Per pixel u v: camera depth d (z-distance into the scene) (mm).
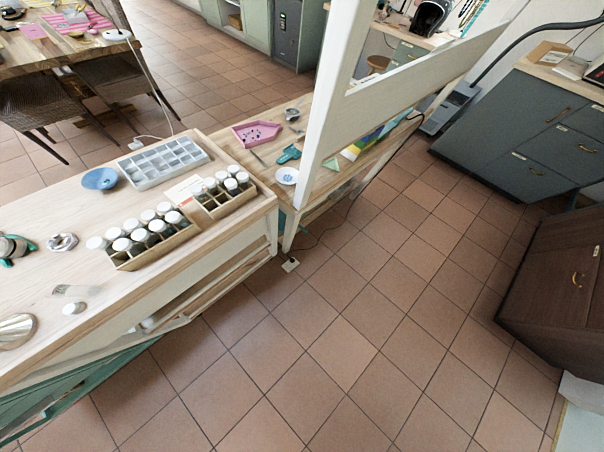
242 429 849
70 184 438
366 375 981
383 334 1080
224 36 2828
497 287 1262
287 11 1980
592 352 809
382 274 1249
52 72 1386
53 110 1189
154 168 453
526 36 1232
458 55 410
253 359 980
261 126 679
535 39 1279
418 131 2037
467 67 564
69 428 804
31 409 487
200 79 2209
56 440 782
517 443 883
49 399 500
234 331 1034
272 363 978
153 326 612
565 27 1097
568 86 1016
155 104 1924
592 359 831
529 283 1120
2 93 1159
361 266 1265
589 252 1002
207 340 1005
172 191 449
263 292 1142
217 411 872
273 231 642
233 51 2609
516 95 1191
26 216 392
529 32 1212
